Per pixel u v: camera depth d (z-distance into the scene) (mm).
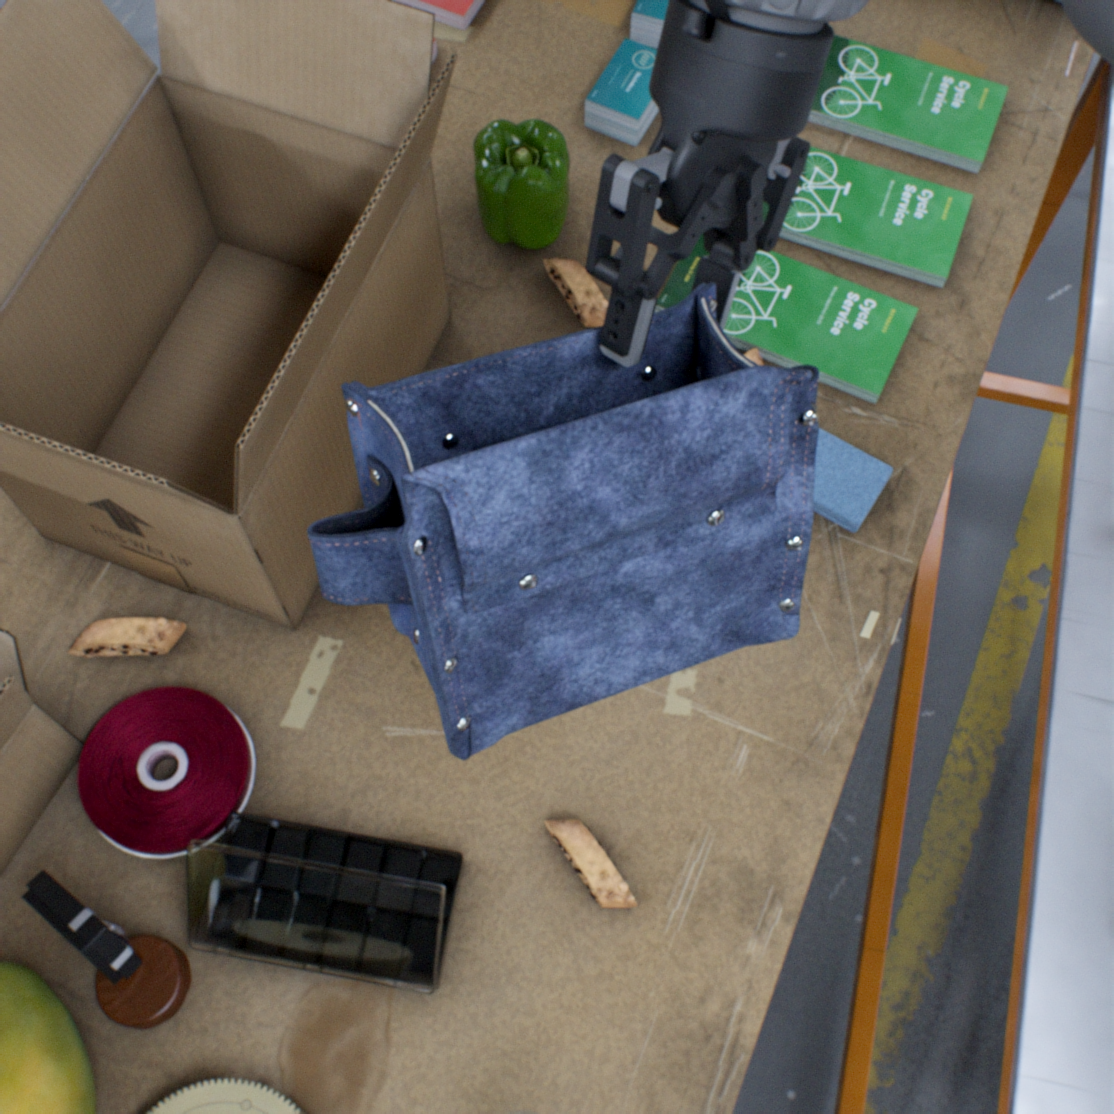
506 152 1160
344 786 1024
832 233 1220
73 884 992
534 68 1317
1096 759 1054
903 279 1218
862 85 1291
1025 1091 955
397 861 1000
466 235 1234
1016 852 1883
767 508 650
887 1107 1747
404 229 998
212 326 1187
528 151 1170
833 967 1818
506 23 1340
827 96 1286
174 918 983
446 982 966
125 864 998
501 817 1015
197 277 1206
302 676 1059
